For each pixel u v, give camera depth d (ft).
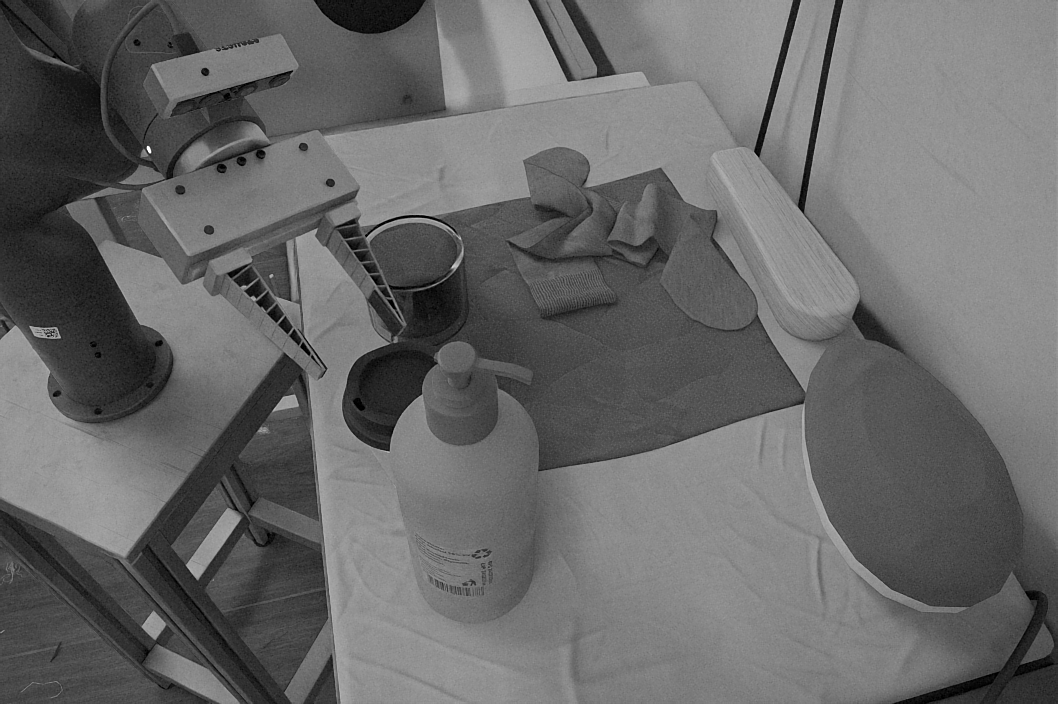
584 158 2.779
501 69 4.108
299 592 4.857
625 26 4.411
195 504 2.687
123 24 1.759
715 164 2.581
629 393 2.170
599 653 1.745
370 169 2.764
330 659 4.172
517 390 2.179
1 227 2.143
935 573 1.630
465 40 4.282
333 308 2.371
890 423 1.790
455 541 1.476
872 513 1.690
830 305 2.194
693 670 1.720
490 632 1.776
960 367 2.233
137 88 1.749
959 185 2.097
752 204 2.450
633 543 1.904
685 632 1.772
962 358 2.218
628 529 1.927
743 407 2.138
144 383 2.785
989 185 1.991
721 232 2.557
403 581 1.851
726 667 1.723
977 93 1.968
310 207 1.830
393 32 3.412
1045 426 1.957
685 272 2.400
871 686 1.694
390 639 1.768
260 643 4.666
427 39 3.472
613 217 2.548
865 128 2.454
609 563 1.874
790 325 2.259
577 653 1.746
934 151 2.167
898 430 1.779
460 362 1.269
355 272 1.880
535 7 6.397
